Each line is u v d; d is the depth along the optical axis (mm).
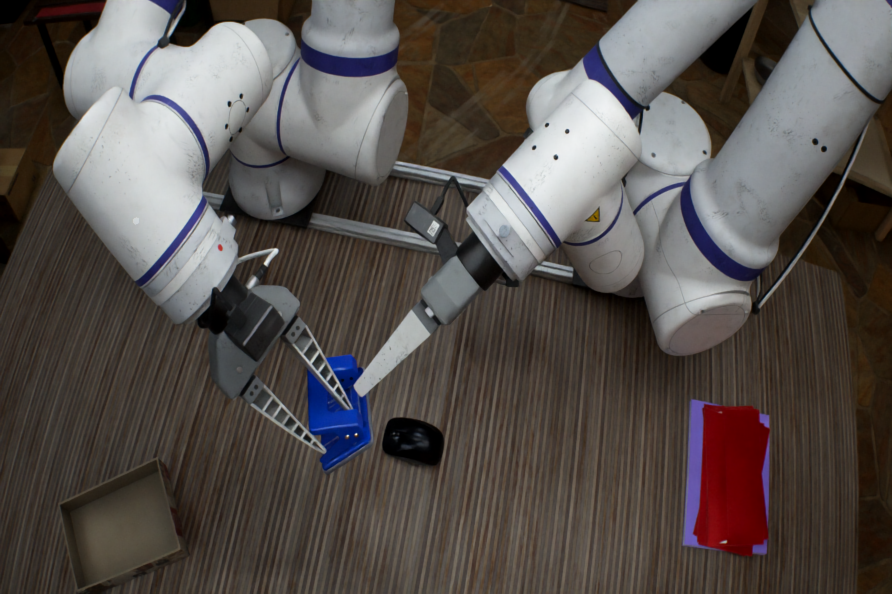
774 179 670
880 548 1702
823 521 952
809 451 1014
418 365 1061
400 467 980
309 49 876
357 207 1200
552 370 1069
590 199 647
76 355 1024
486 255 665
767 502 961
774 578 908
